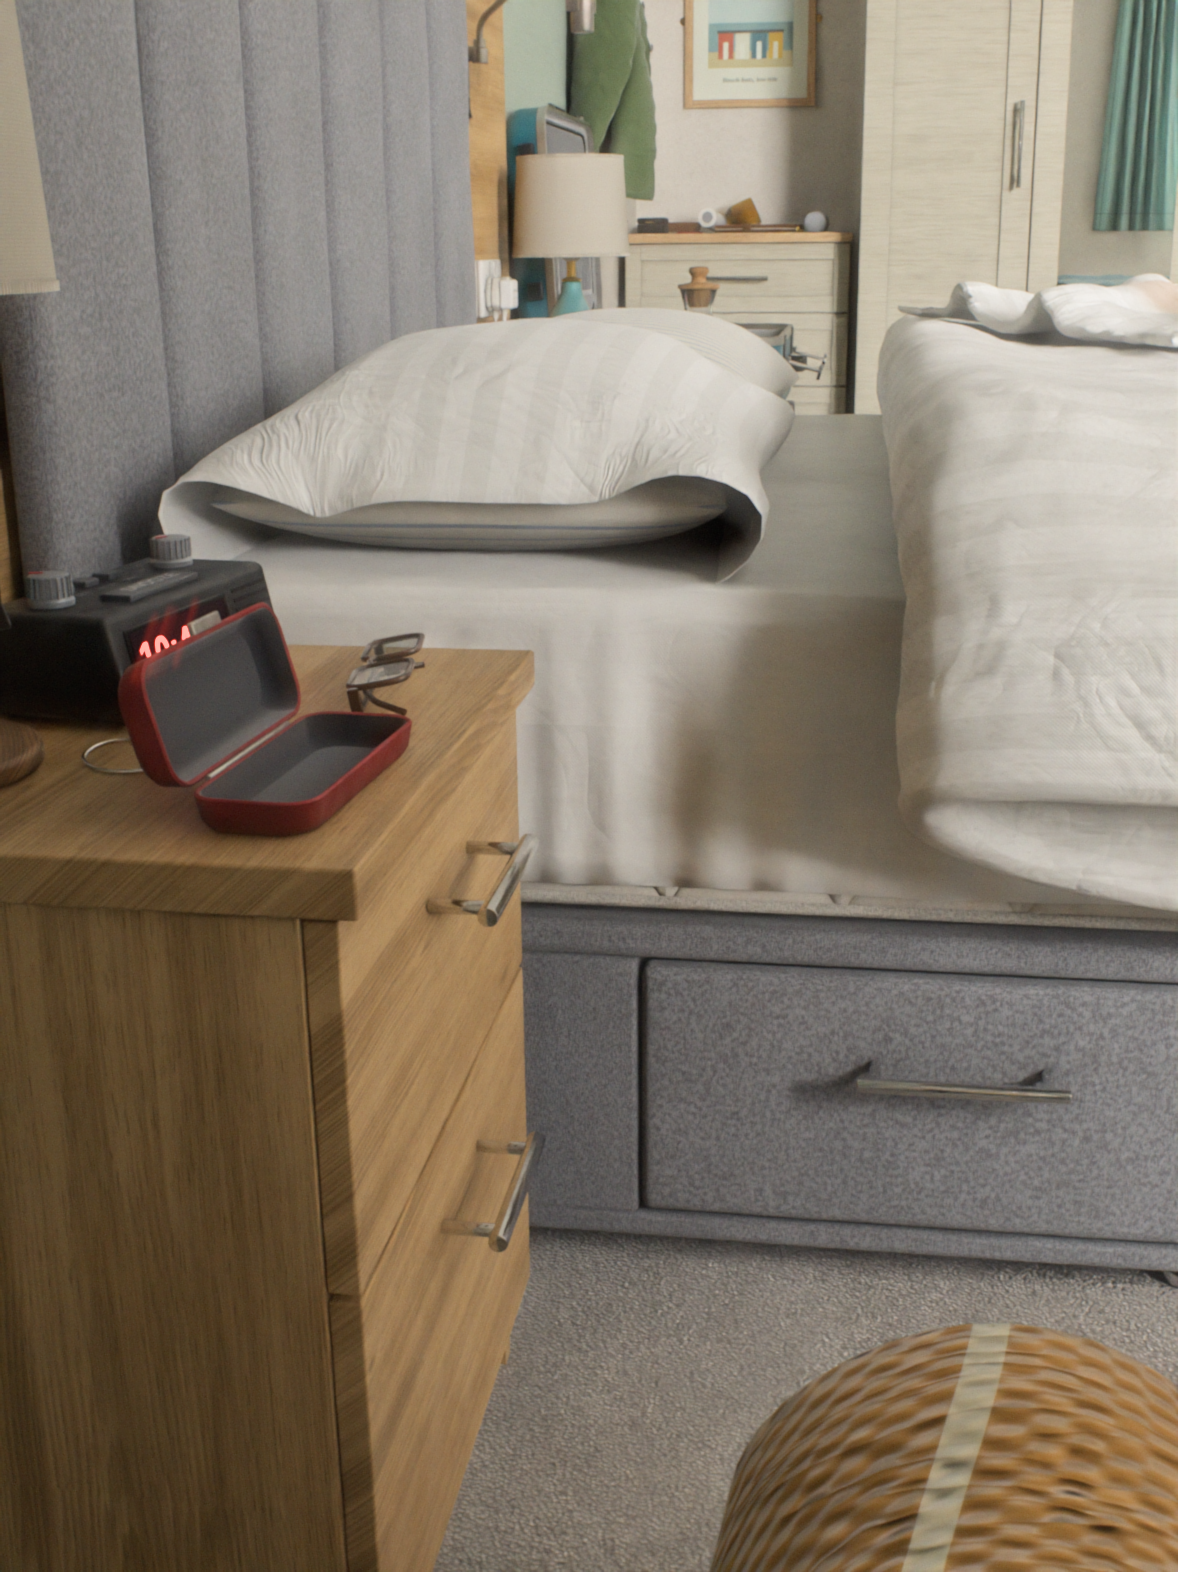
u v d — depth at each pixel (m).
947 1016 1.280
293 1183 0.815
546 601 1.236
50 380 1.216
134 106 1.330
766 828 1.256
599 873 1.288
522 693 1.123
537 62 3.348
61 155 1.208
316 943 0.777
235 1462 0.873
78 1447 0.886
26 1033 0.813
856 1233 1.352
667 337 1.605
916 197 4.175
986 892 1.247
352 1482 0.867
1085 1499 0.294
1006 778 1.037
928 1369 0.338
